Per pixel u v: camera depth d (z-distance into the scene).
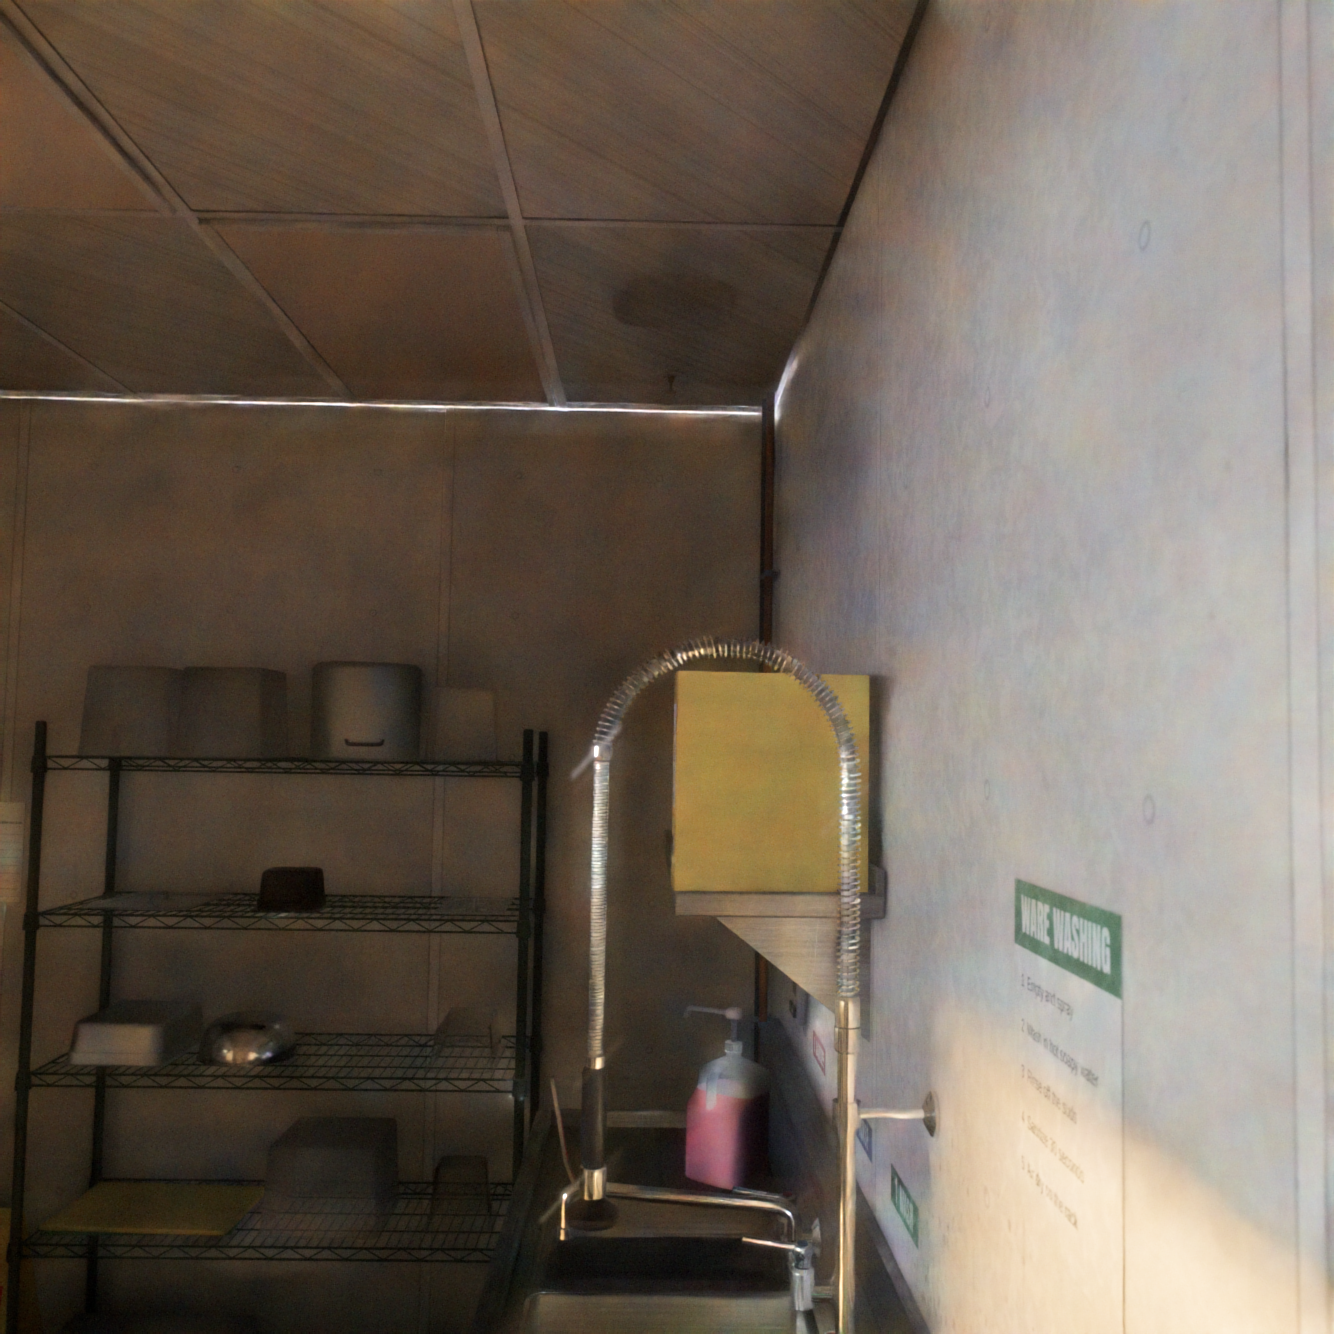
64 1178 3.409
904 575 1.685
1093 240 0.978
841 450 2.271
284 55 1.751
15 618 3.504
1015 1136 1.135
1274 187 0.692
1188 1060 0.781
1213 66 0.772
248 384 3.375
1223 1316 0.728
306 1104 3.432
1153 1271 0.828
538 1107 3.395
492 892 3.477
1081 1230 0.961
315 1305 3.399
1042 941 1.068
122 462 3.537
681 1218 2.611
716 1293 2.143
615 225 2.298
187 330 2.938
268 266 2.502
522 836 3.008
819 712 1.808
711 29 1.671
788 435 3.170
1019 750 1.149
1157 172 0.855
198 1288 3.397
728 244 2.382
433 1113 3.436
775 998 3.233
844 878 1.456
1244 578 0.719
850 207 2.243
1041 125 1.117
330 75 1.801
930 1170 1.470
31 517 3.523
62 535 3.521
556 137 1.976
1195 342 0.790
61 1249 3.397
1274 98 0.694
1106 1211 0.911
